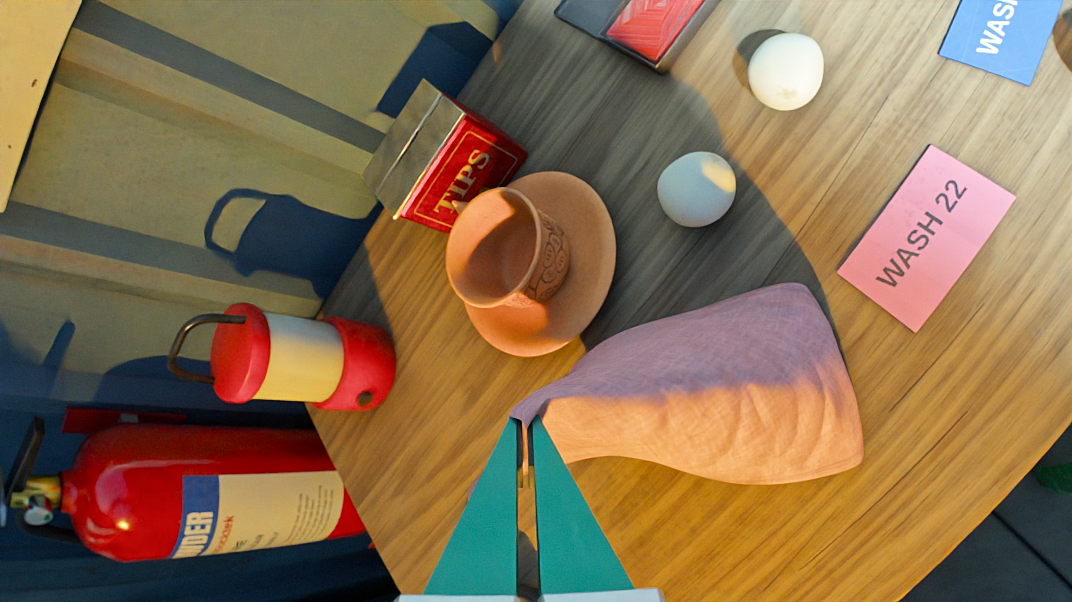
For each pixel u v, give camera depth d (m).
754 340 0.288
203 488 0.517
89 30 0.350
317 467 0.639
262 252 0.593
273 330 0.455
